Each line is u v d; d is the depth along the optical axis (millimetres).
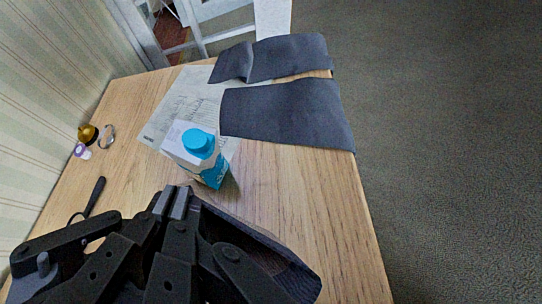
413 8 753
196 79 428
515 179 431
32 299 53
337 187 192
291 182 217
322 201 193
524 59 517
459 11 661
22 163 494
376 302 144
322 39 293
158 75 544
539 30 530
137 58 951
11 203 471
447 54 617
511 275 378
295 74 289
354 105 692
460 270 411
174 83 472
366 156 598
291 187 214
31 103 518
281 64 307
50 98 564
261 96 301
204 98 378
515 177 432
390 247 480
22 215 491
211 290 56
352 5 923
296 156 228
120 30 846
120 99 607
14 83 485
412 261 451
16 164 483
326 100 236
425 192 494
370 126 633
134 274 59
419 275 436
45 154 546
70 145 615
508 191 428
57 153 577
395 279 451
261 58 345
